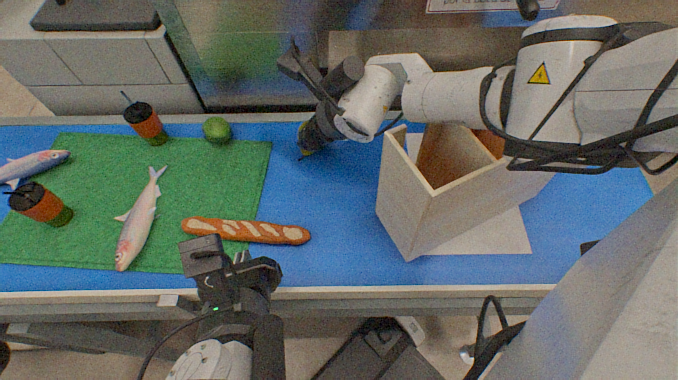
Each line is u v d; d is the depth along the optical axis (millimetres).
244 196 730
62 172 769
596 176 743
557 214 700
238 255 581
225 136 765
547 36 308
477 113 394
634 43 264
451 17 663
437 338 1314
